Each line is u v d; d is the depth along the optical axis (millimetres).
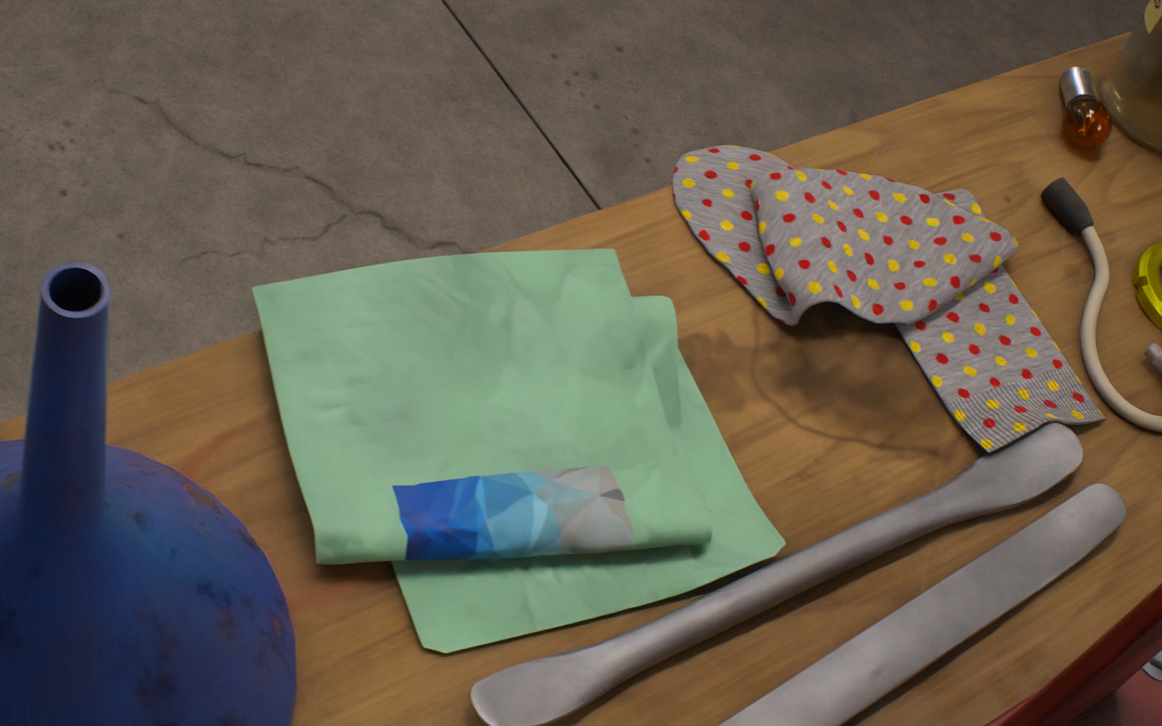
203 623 490
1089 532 652
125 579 461
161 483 521
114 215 1750
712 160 721
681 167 716
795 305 671
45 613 451
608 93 2026
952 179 755
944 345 694
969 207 735
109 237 1733
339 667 554
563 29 2069
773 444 648
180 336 1690
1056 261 744
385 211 1842
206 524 522
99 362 392
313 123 1886
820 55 2162
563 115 1988
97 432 414
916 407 676
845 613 614
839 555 609
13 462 491
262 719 513
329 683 549
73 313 374
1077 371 710
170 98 1856
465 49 2008
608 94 2025
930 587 630
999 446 663
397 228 1834
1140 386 715
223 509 554
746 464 640
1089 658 490
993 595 623
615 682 566
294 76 1918
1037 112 797
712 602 587
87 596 454
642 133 2003
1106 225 766
